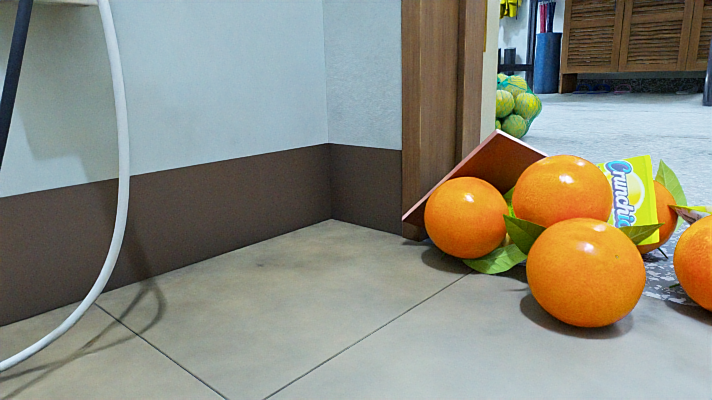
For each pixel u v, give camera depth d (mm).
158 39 438
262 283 445
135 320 382
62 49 383
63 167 396
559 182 383
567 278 327
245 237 540
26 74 368
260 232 555
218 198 507
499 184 497
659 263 466
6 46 356
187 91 466
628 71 3345
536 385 291
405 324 365
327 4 570
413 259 492
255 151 535
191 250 493
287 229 585
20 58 251
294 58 557
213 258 510
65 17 381
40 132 380
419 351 330
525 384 292
